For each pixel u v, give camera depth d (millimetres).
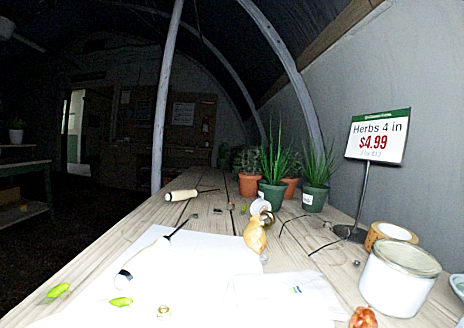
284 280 198
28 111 3084
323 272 231
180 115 3261
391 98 408
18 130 962
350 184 759
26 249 806
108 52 2426
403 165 426
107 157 2757
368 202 634
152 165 927
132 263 183
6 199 996
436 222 302
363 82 504
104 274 183
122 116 3227
